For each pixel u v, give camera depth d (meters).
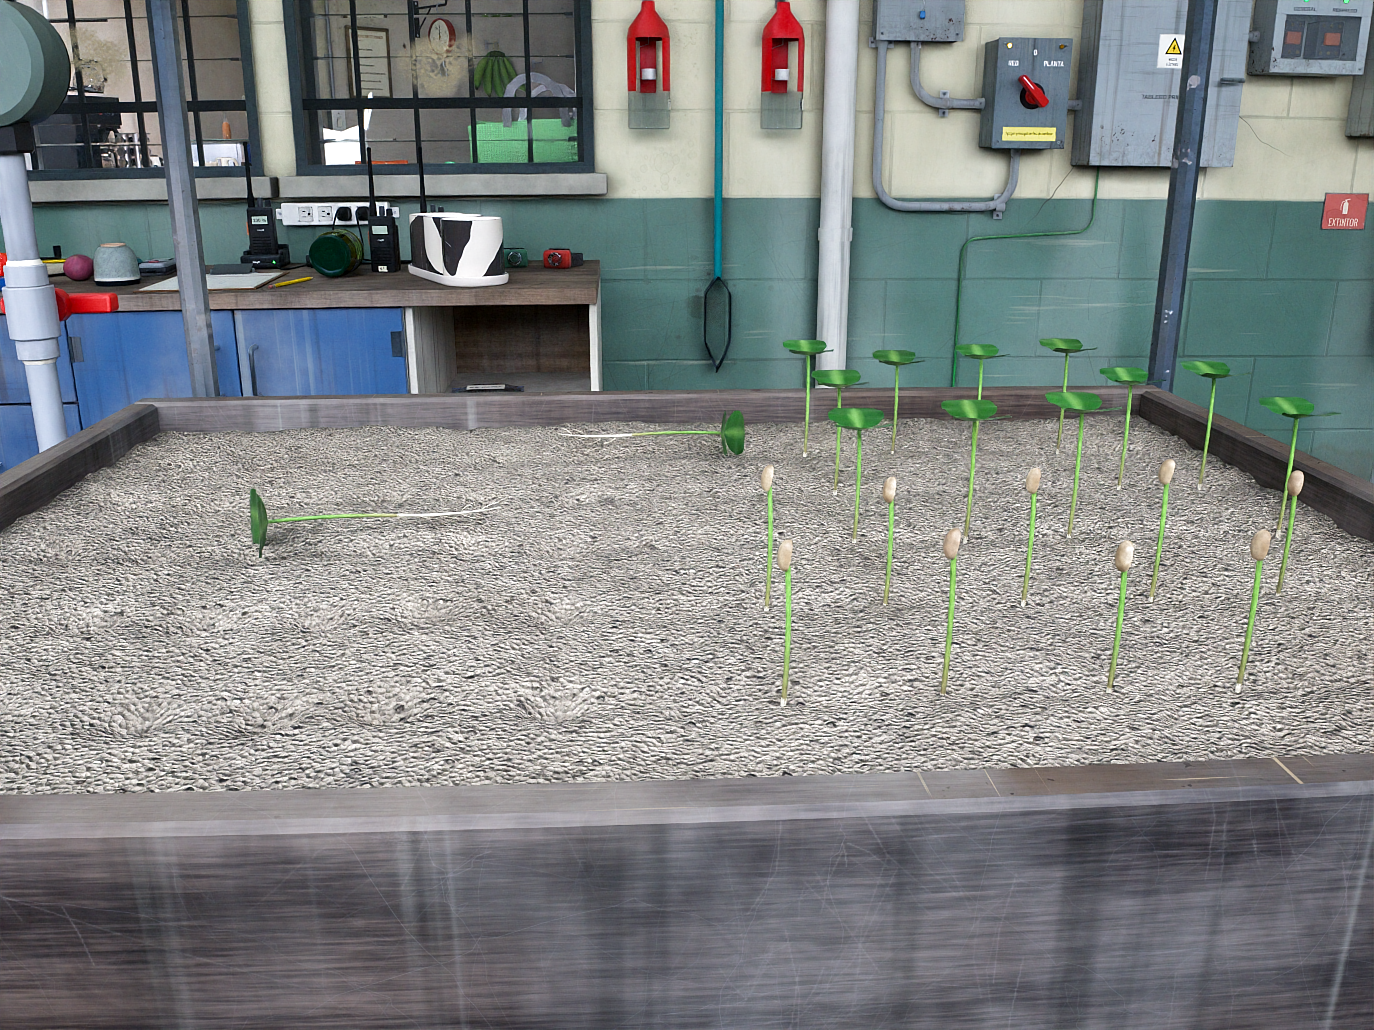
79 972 0.333
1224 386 3.004
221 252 2.756
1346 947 0.358
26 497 0.671
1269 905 0.351
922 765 0.397
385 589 0.554
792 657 0.484
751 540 0.631
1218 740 0.415
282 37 2.616
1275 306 2.945
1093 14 2.639
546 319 2.759
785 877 0.337
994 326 2.921
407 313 2.194
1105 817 0.337
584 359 2.794
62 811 0.327
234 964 0.335
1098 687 0.461
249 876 0.326
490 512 0.677
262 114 2.665
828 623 0.516
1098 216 2.849
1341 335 2.979
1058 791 0.338
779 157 2.763
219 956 0.334
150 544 0.629
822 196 2.744
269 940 0.333
